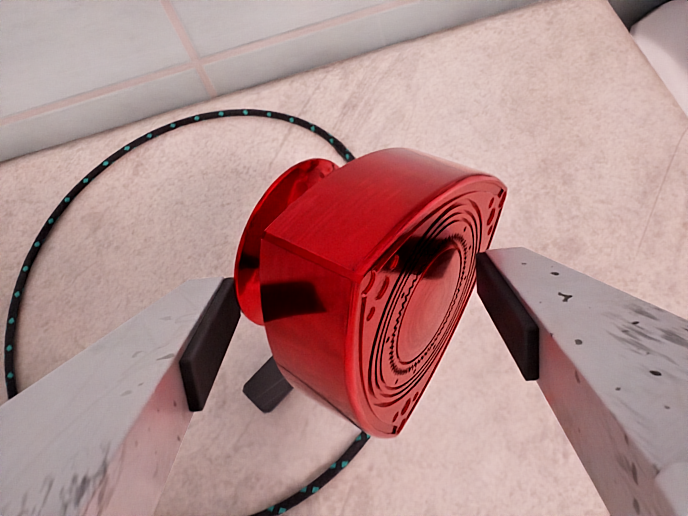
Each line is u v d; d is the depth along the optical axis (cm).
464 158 26.0
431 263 9.6
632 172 24.3
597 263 22.7
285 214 8.4
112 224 27.6
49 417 6.7
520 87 27.4
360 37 30.5
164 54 28.7
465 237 10.6
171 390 7.6
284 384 21.3
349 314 7.8
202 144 29.0
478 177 10.0
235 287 10.5
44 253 27.4
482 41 29.1
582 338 7.2
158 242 26.6
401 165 9.6
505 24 29.4
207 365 8.7
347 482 20.5
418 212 8.4
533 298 8.5
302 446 21.3
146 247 26.6
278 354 9.6
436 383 21.6
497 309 9.4
